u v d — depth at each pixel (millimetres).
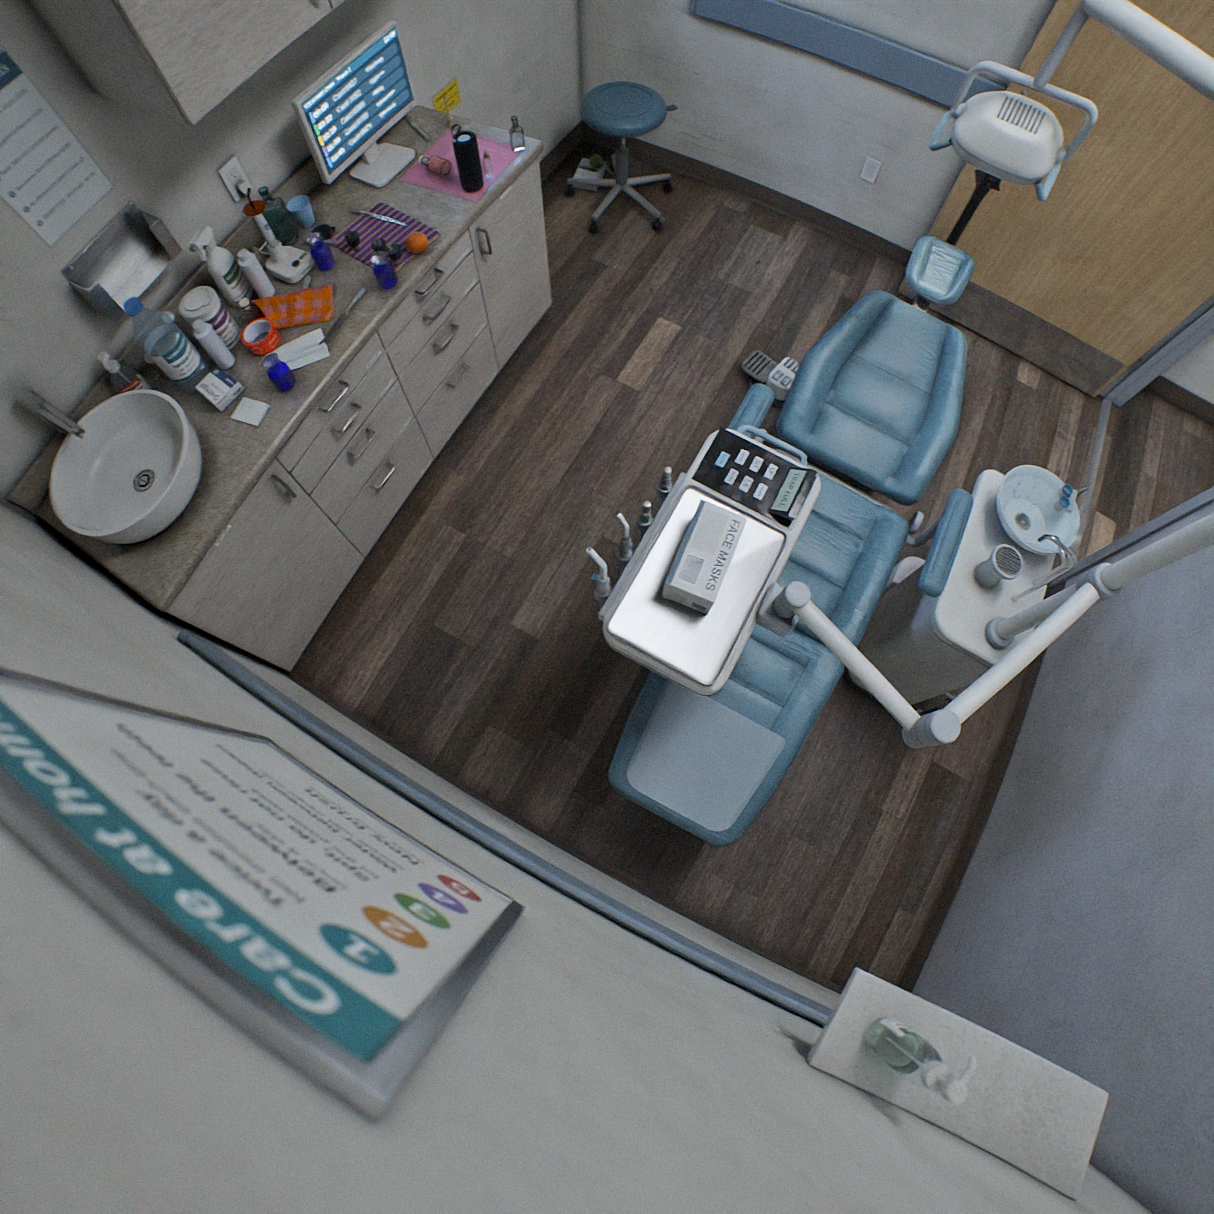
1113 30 876
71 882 289
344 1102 262
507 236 2063
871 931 2033
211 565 1580
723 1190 350
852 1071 774
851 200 2707
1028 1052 771
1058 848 1591
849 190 2666
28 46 1048
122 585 1578
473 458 2558
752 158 2780
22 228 1186
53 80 1105
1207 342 2341
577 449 2565
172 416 1518
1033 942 1480
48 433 1474
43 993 215
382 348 1797
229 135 1499
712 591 1246
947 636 1583
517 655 2329
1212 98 823
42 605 797
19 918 244
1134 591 1801
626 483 2521
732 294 2799
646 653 1297
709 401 2629
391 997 383
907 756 2207
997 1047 775
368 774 1287
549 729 2253
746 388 2648
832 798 2171
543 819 2164
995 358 2716
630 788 1672
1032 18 1752
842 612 1707
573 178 2971
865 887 2078
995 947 1617
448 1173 251
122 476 1518
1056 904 1477
